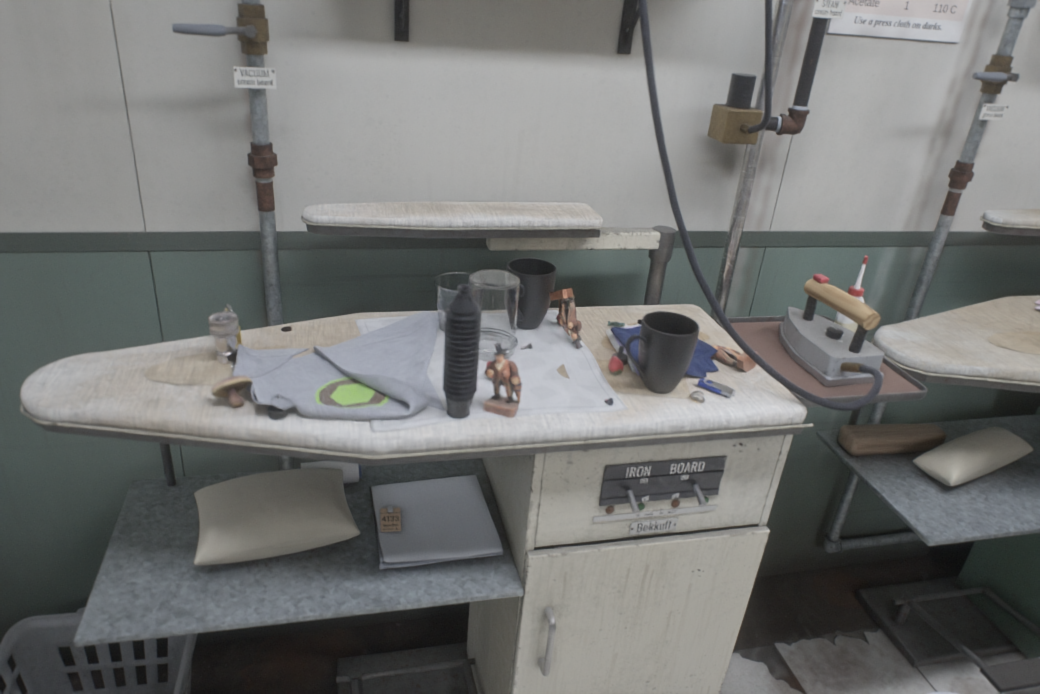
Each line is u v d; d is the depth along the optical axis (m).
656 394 1.092
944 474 1.436
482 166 1.345
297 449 0.950
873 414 1.789
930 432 1.562
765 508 1.202
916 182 1.568
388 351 1.141
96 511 1.499
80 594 1.584
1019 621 1.820
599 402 1.059
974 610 1.964
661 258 1.384
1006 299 1.570
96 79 1.145
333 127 1.256
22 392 0.981
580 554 1.134
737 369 1.186
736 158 1.449
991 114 1.443
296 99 1.223
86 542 1.527
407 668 1.581
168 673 1.568
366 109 1.255
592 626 1.218
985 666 1.628
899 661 1.830
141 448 1.456
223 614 1.054
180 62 1.160
